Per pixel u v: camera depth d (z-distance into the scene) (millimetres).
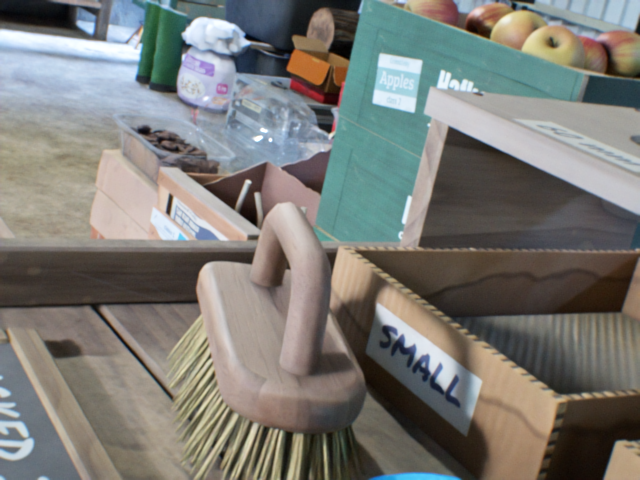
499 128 601
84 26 6269
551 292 729
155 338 602
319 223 1522
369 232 1426
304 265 468
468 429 536
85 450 463
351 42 4669
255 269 556
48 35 5770
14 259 590
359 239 1444
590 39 1384
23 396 499
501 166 681
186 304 657
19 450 456
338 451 473
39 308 608
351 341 619
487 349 528
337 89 4308
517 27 1282
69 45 5632
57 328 589
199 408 538
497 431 519
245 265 578
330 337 511
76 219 3188
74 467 453
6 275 591
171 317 634
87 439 471
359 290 613
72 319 604
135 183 1856
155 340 600
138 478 468
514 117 610
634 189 525
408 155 1359
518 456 508
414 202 669
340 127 1482
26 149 3742
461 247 689
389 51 1385
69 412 489
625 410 516
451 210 673
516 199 698
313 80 4310
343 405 460
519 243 715
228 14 5246
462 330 545
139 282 636
